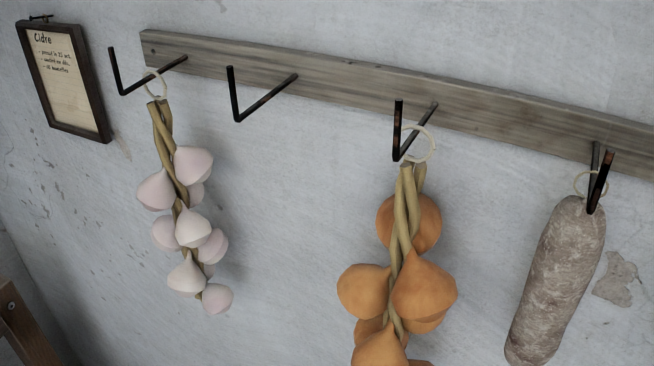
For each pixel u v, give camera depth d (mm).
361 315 515
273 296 769
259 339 869
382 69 452
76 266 1093
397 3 423
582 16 356
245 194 663
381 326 588
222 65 534
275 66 503
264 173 623
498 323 583
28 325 965
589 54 370
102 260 999
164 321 1021
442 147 486
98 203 872
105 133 709
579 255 375
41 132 835
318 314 741
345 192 579
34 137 858
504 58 407
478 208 505
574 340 546
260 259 730
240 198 673
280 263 712
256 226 690
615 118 381
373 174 545
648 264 447
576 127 394
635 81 363
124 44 609
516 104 409
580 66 379
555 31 373
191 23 540
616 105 382
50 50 663
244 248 733
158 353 1149
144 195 565
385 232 494
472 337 617
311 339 791
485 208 501
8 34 720
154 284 942
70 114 731
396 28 437
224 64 532
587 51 369
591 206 317
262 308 804
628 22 341
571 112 390
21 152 919
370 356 522
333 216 609
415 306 454
